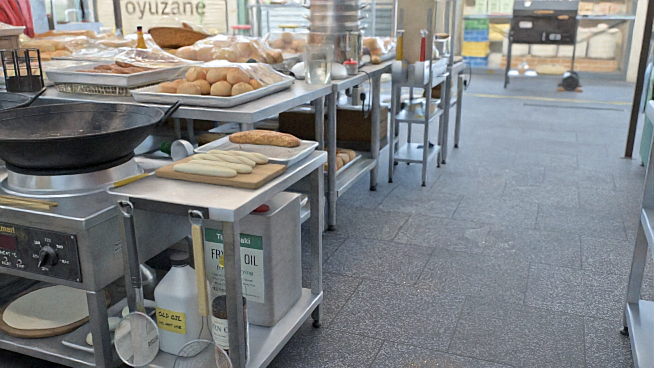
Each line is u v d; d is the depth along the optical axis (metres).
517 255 2.570
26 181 1.644
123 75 2.170
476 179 3.653
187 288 1.575
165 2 10.284
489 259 2.531
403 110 3.976
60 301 1.908
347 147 3.591
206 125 3.999
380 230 2.846
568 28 6.968
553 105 6.215
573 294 2.231
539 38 7.102
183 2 10.160
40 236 1.543
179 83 2.245
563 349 1.881
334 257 2.549
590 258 2.541
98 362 1.604
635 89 4.022
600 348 1.886
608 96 6.778
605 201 3.258
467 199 3.288
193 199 1.405
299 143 1.786
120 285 2.055
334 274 2.391
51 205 1.531
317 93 2.439
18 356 1.841
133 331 1.576
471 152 4.296
